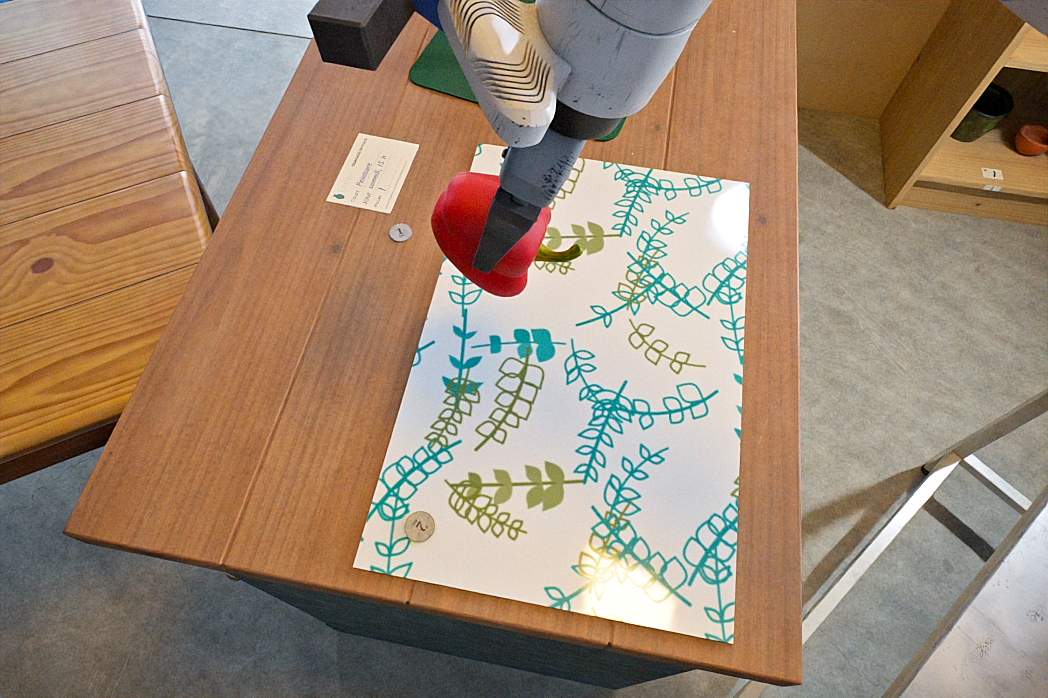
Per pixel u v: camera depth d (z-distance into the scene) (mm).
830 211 1910
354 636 1370
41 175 944
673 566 568
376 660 1349
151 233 898
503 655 1101
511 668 1345
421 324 680
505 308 686
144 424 625
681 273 709
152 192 932
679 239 730
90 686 1321
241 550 572
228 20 2263
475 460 609
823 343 1706
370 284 702
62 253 882
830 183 1959
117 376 799
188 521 583
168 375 649
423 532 576
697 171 781
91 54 1063
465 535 578
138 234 897
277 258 716
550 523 583
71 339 821
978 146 1844
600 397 640
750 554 576
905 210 1915
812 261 1826
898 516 1366
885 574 1440
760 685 1217
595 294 695
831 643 1374
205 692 1319
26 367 802
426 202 754
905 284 1795
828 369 1671
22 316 835
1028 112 1909
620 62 311
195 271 707
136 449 614
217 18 2267
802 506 1508
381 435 623
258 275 705
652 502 593
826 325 1731
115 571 1424
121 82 1034
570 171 378
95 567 1427
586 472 605
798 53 1951
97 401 783
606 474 605
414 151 790
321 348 665
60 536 1457
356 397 641
